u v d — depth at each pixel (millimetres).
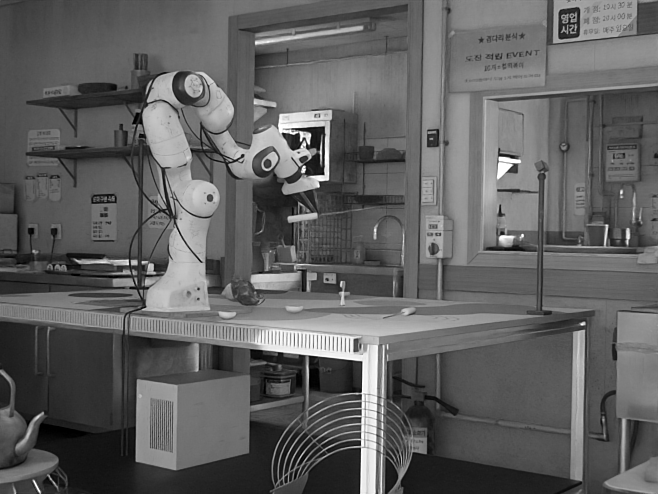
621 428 3239
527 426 3957
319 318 2947
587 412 3480
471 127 4144
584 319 3444
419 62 4296
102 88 5204
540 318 3155
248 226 5013
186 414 3546
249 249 5022
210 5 5062
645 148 6055
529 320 3096
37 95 5909
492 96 4081
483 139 4106
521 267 4008
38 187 5901
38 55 5904
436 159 4263
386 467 3608
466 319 2997
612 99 6180
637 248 3792
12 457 2188
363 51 7312
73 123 5710
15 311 3307
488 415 4113
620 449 3241
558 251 3913
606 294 3798
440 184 4198
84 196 5652
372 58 7264
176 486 3291
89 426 4664
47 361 4691
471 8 4161
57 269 4776
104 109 5549
